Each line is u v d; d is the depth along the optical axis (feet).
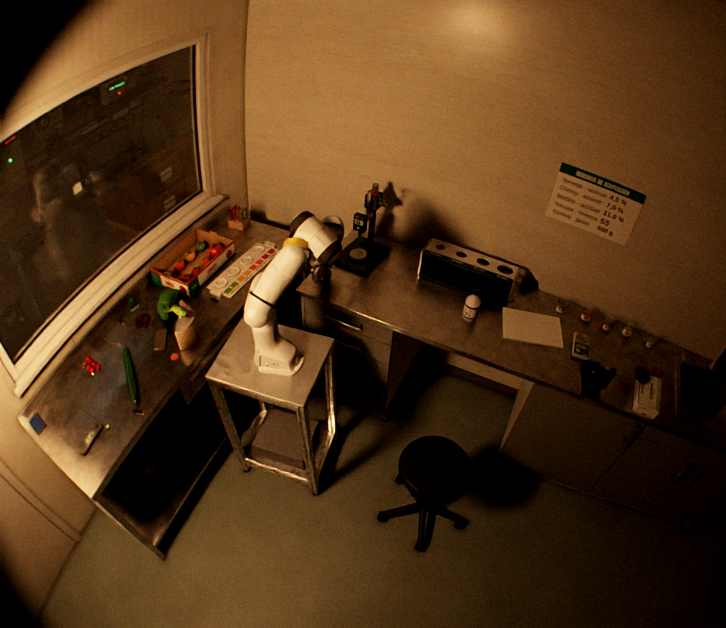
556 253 7.483
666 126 5.377
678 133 5.369
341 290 7.262
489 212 7.398
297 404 5.850
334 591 6.759
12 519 4.104
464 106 6.264
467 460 6.893
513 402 10.130
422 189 7.505
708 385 7.574
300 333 6.680
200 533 6.880
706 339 7.443
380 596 6.848
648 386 6.627
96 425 4.741
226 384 5.877
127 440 4.812
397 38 5.744
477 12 5.138
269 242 7.779
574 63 5.257
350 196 8.051
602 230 6.882
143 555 6.241
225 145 7.318
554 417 7.285
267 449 7.479
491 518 8.184
